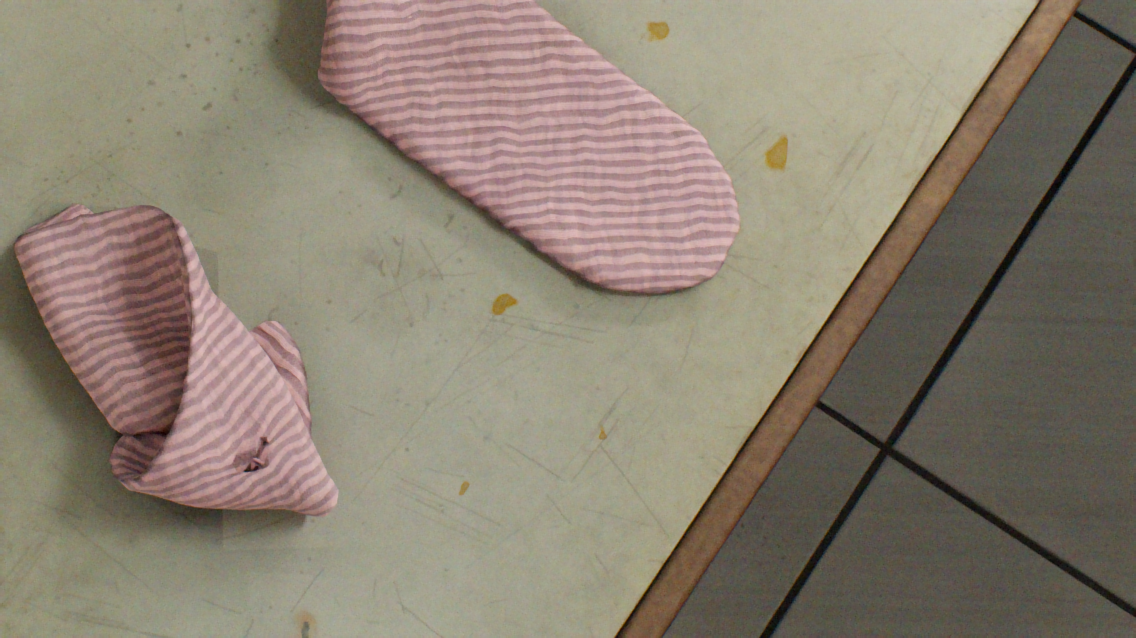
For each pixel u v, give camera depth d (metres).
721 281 0.836
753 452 0.816
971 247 1.677
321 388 0.819
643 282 0.830
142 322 0.809
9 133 0.848
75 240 0.814
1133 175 1.699
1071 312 1.663
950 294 1.665
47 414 0.814
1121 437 1.634
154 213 0.812
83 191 0.841
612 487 0.810
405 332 0.827
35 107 0.851
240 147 0.848
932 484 1.619
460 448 0.813
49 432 0.811
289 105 0.854
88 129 0.849
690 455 0.815
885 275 0.838
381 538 0.802
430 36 0.850
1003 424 1.635
